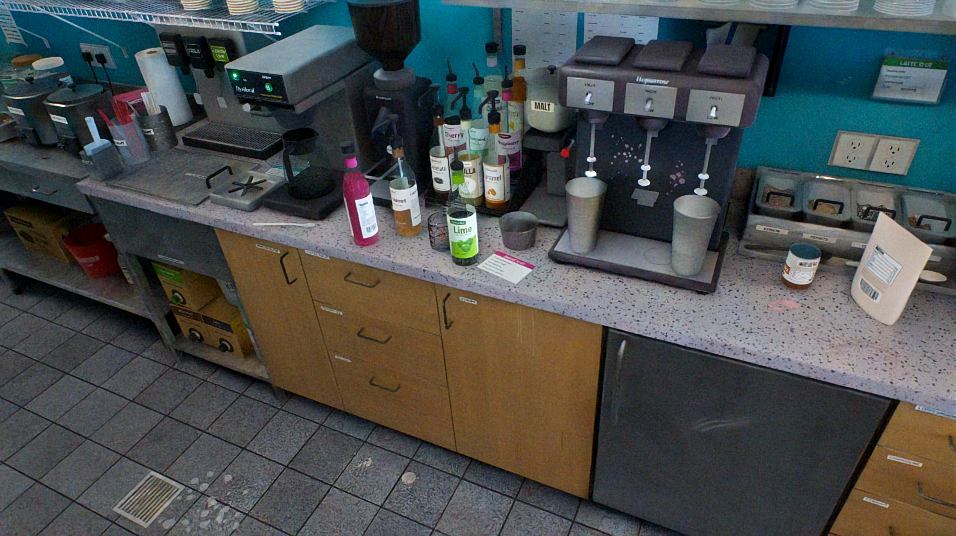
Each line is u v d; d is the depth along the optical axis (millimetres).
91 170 2066
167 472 2187
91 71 2735
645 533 1908
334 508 2036
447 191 1777
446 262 1591
